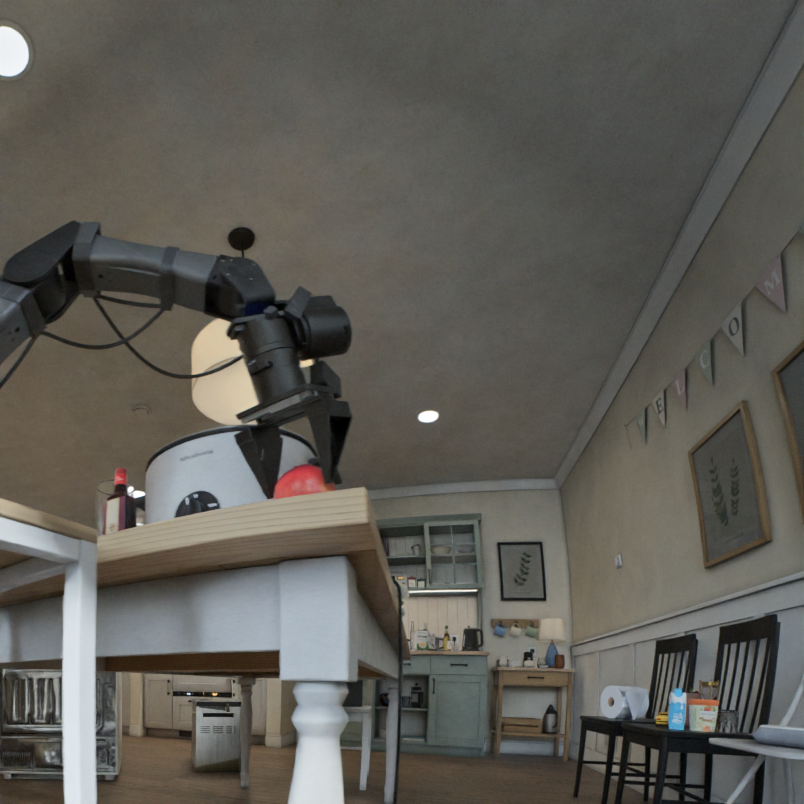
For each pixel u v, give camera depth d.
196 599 0.560
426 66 0.512
